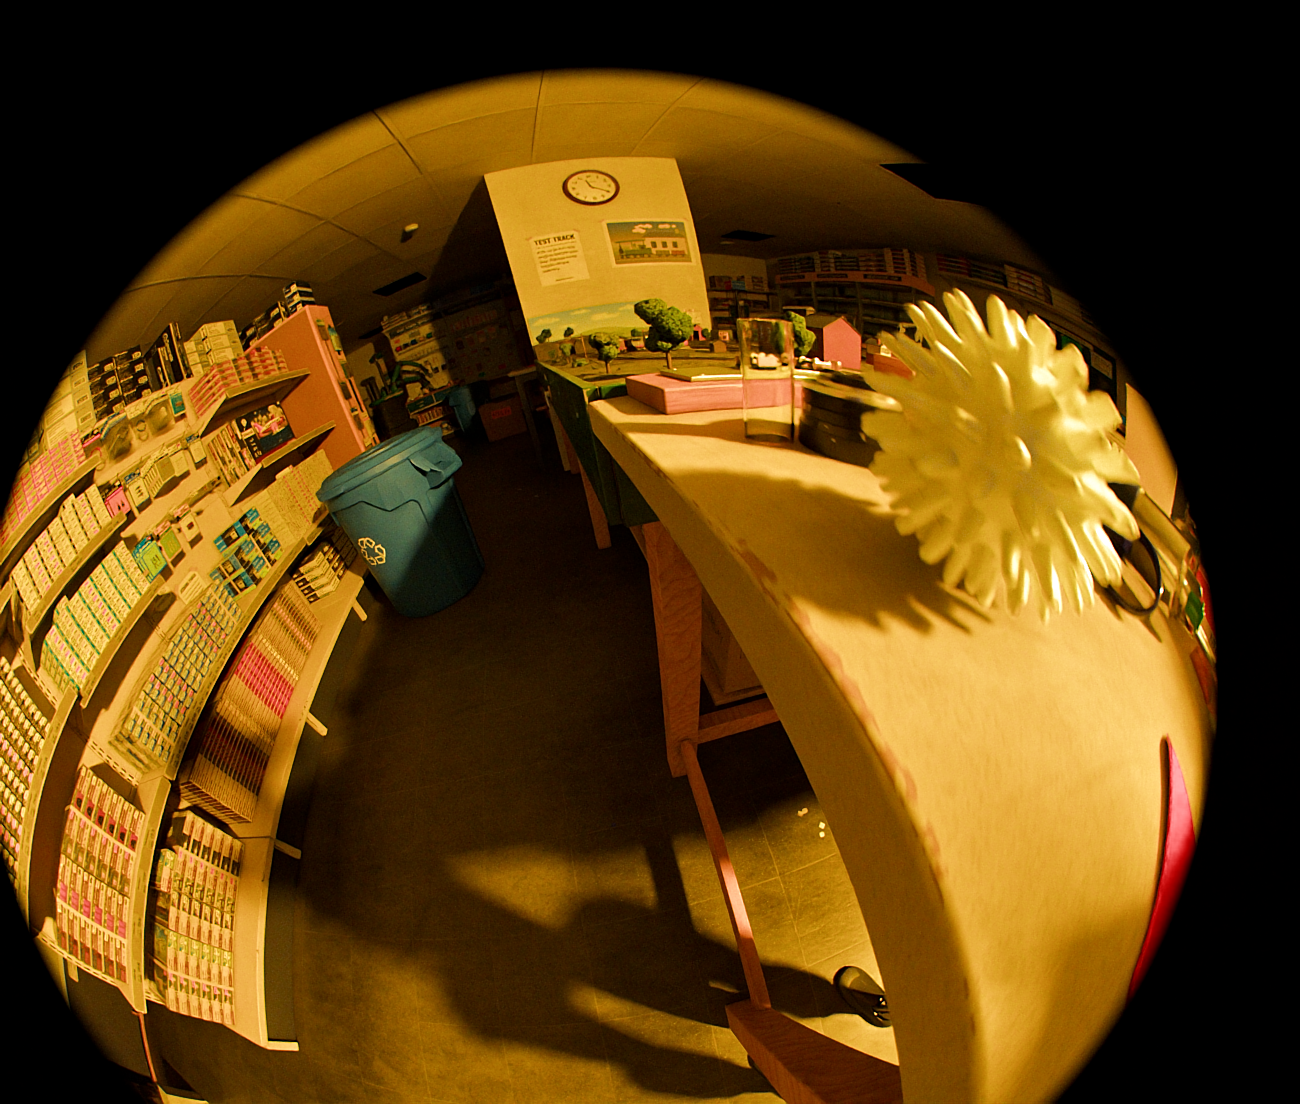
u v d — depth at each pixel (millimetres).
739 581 93
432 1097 475
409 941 759
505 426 3645
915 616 66
